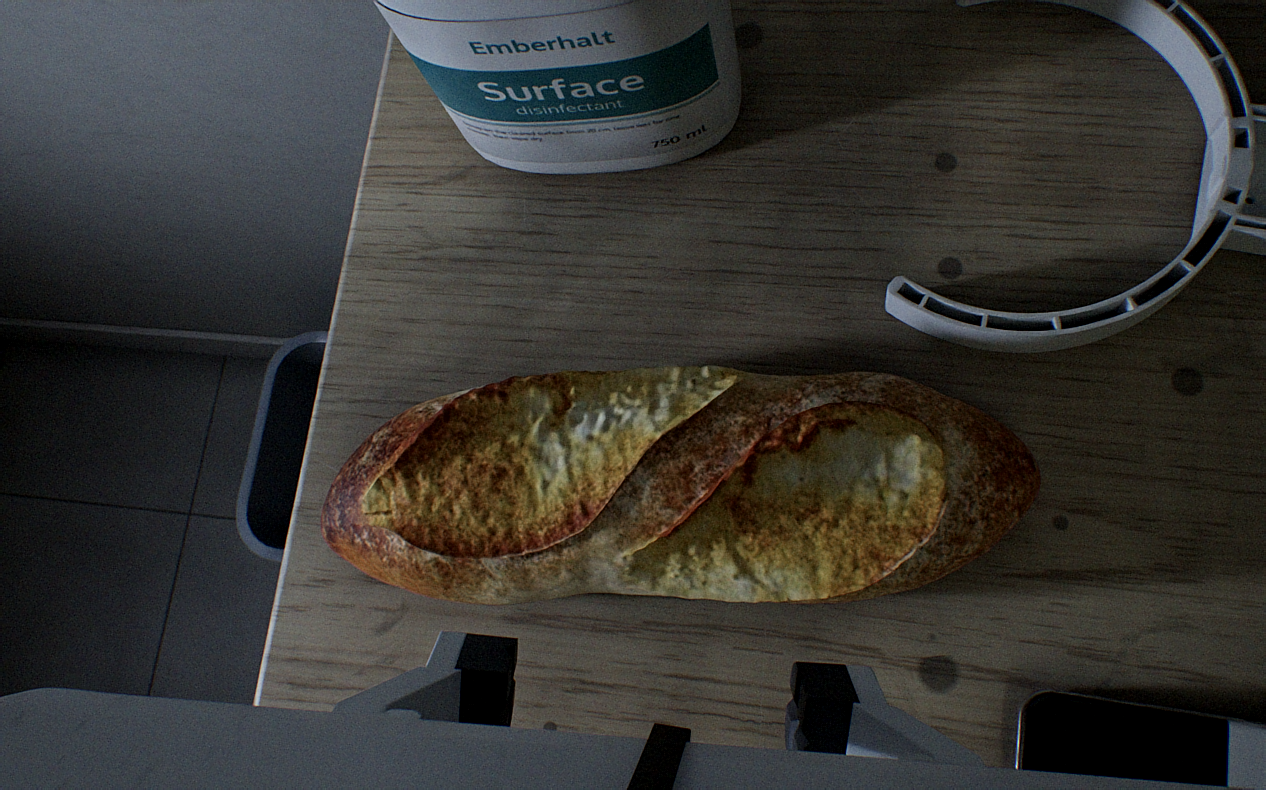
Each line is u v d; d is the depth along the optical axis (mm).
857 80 393
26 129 822
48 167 892
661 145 377
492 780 144
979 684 332
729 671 346
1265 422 338
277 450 1053
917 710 333
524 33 311
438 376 390
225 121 766
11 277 1228
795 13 404
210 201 921
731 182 391
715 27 331
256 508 1025
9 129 826
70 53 697
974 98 383
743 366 372
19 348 1490
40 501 1422
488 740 153
